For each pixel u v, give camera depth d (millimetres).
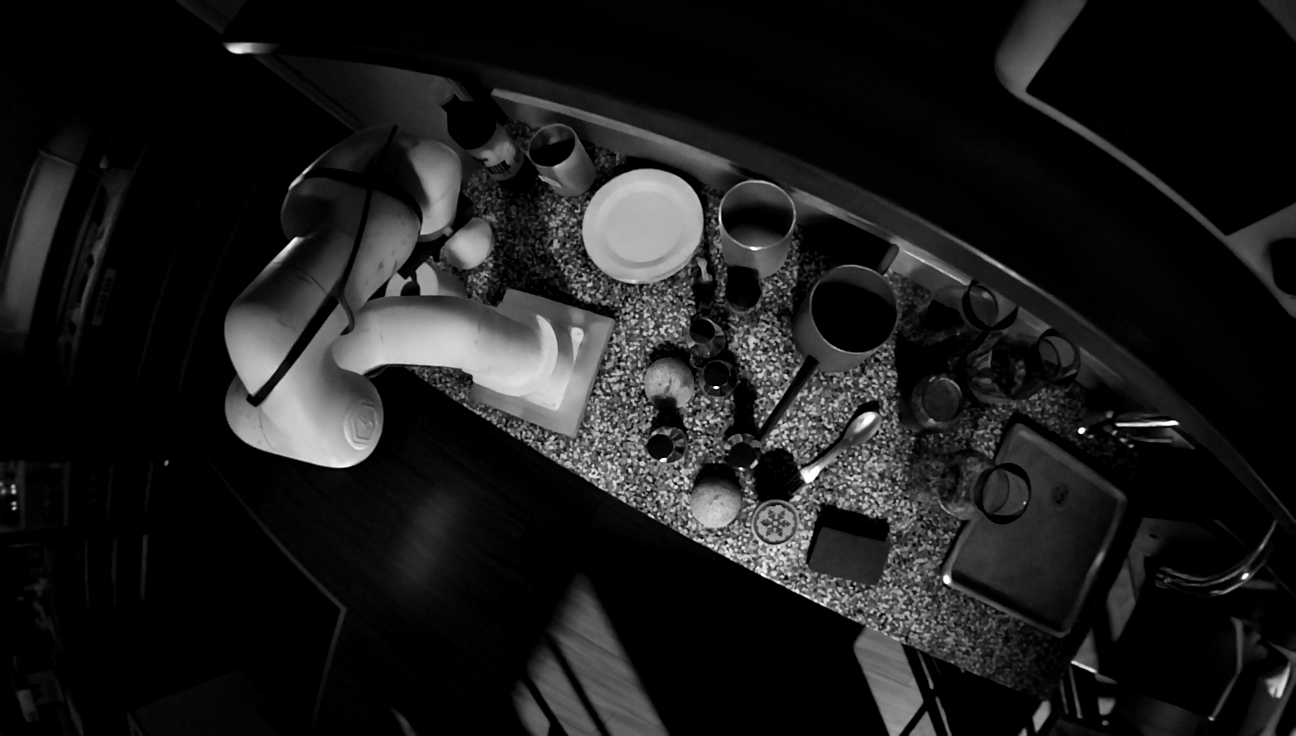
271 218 2108
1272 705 528
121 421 1899
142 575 2057
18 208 815
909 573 654
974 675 1354
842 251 713
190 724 1324
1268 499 130
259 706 1751
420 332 490
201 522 2063
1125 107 114
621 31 210
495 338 543
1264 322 132
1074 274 163
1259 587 460
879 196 182
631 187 754
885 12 187
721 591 1565
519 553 1698
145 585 2058
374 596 1798
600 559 1645
